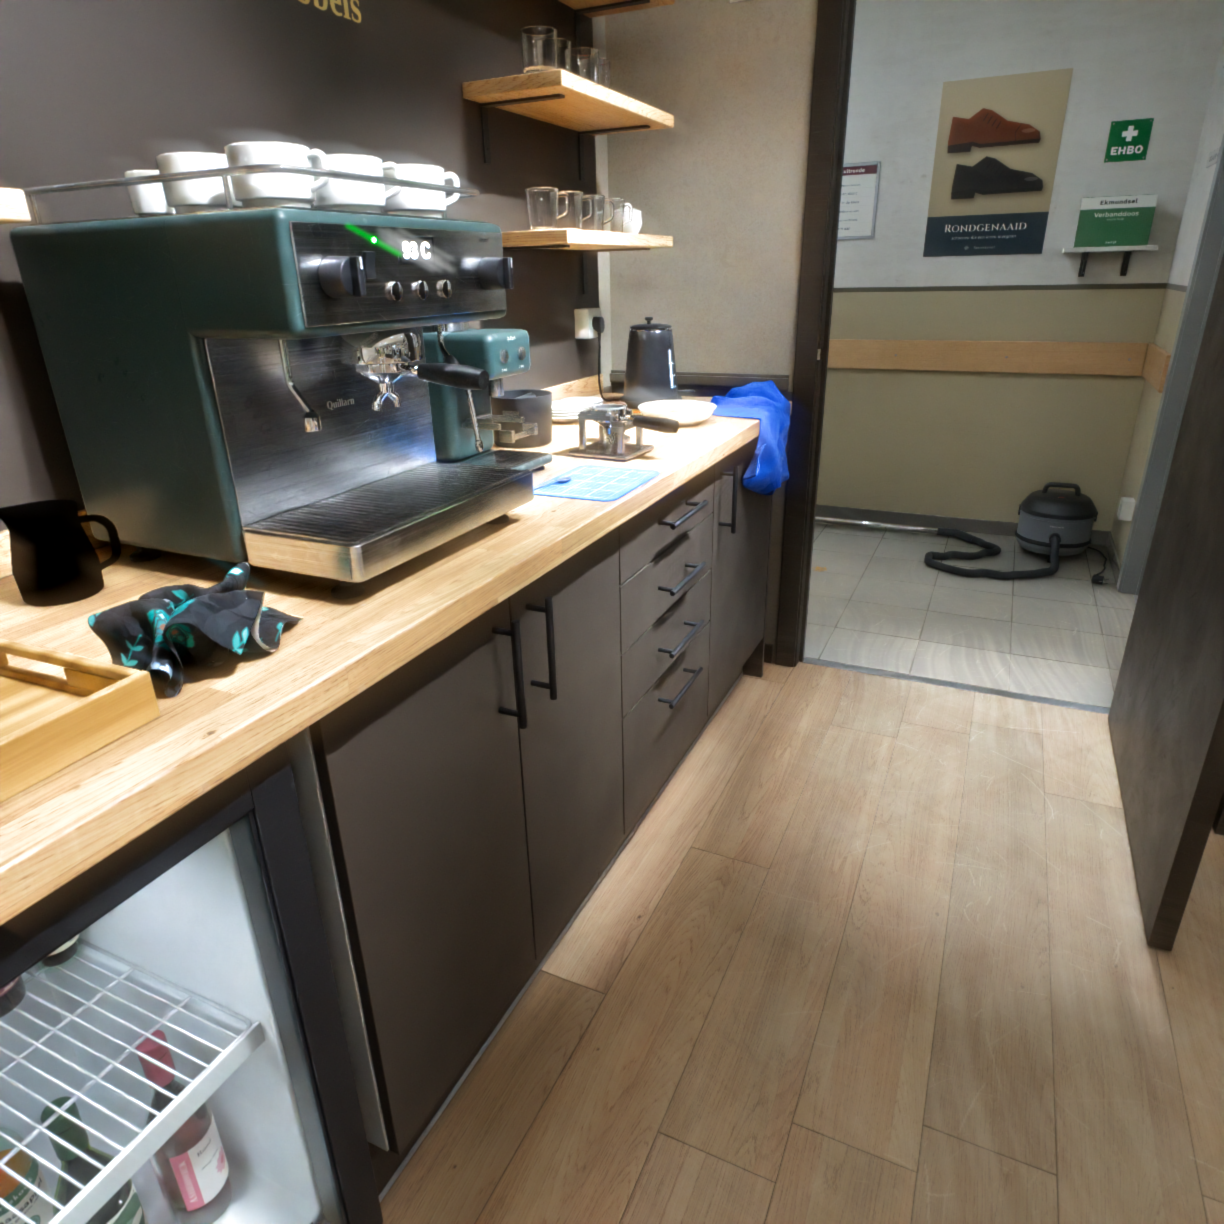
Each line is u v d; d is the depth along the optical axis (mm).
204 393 937
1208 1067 1385
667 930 1701
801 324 2392
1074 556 3793
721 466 1989
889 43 3589
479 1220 1187
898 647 2934
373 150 1585
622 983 1577
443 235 1029
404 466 1263
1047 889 1788
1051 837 1947
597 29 2305
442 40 1716
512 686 1216
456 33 1752
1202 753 1475
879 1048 1433
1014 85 3453
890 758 2275
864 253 3928
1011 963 1600
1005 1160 1250
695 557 1911
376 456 1202
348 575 946
